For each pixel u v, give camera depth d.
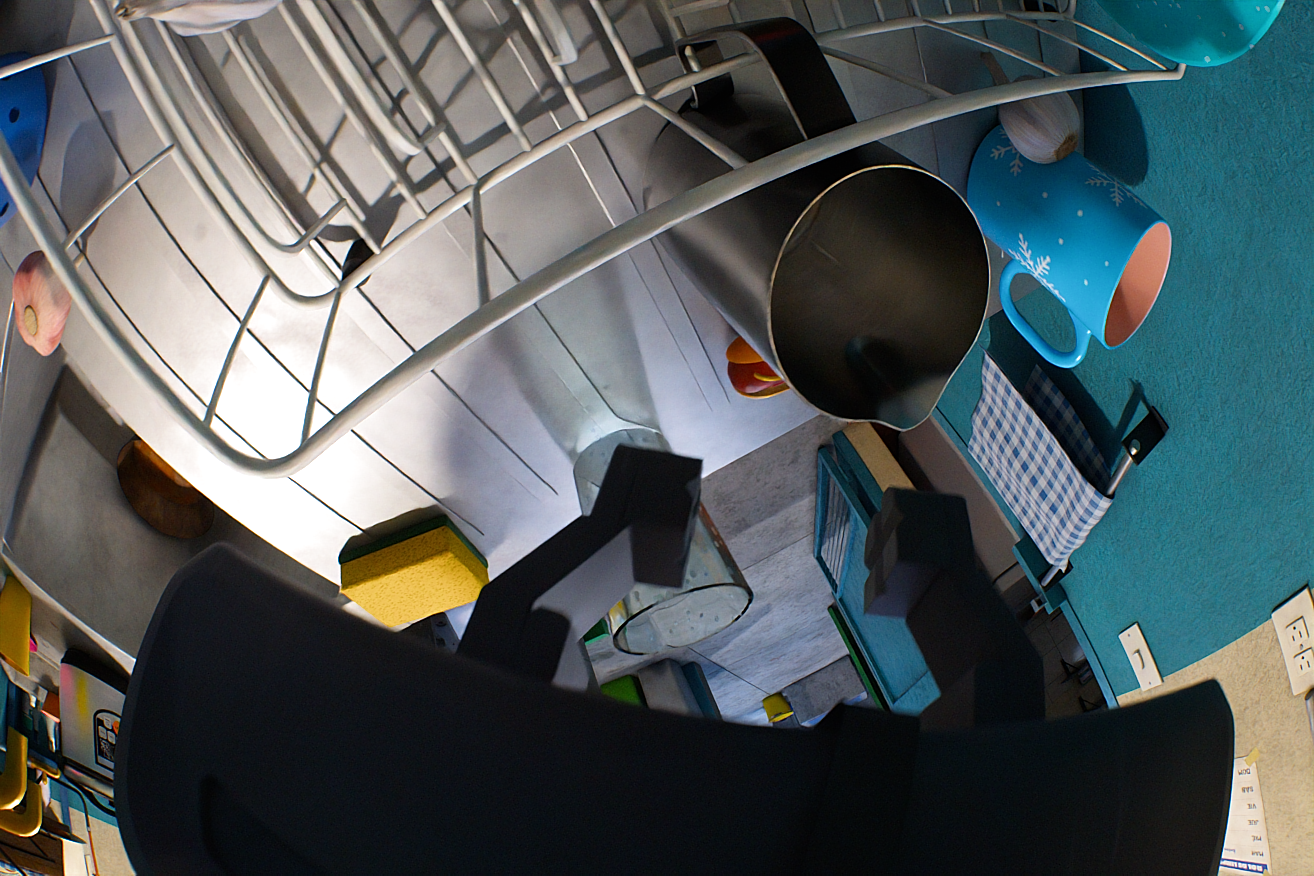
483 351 0.253
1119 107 0.208
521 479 0.324
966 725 0.058
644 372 0.300
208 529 0.487
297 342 0.203
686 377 0.314
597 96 0.182
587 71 0.172
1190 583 0.325
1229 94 0.082
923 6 0.172
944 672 0.078
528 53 0.157
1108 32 0.159
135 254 0.115
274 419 0.224
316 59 0.104
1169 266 0.251
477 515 0.335
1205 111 0.117
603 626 2.491
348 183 0.166
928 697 1.706
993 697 0.059
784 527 2.478
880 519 0.096
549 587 0.072
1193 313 0.242
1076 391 0.484
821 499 2.319
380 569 0.301
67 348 0.102
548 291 0.117
